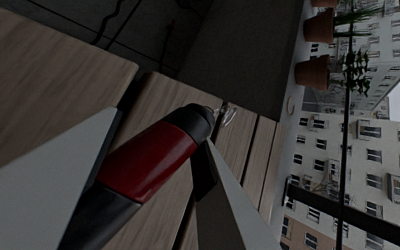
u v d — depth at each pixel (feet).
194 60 2.282
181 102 0.358
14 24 0.173
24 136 0.182
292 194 1.370
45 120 0.195
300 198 1.328
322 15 1.431
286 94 1.229
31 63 0.184
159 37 2.118
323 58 1.222
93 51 0.228
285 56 1.363
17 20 0.174
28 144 0.185
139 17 1.901
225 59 1.893
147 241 0.311
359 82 1.129
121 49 1.766
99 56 0.234
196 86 1.965
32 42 0.183
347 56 1.210
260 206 0.772
